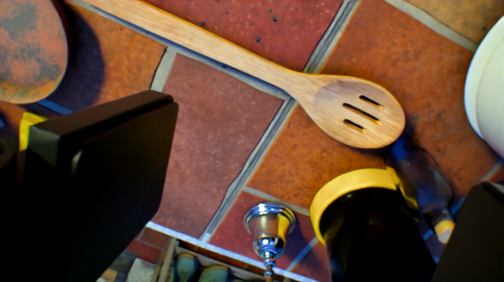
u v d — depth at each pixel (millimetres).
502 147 234
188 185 340
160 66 285
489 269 56
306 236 364
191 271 1186
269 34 267
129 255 1335
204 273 1228
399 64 271
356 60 272
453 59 267
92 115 50
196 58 280
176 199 349
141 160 63
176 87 292
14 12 265
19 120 317
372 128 284
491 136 246
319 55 274
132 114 59
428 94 282
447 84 277
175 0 259
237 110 298
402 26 258
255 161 324
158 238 1284
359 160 315
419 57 268
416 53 266
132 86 294
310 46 269
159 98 70
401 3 251
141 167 64
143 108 63
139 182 65
